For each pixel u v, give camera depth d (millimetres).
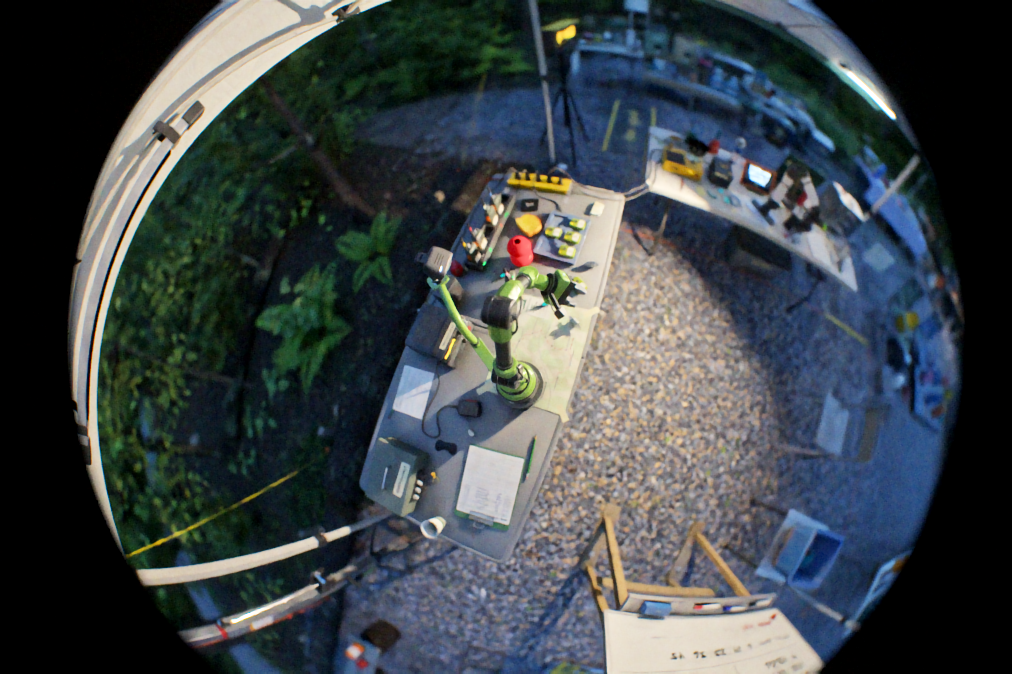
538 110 2745
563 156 2221
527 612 1289
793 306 1470
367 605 1394
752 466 1334
